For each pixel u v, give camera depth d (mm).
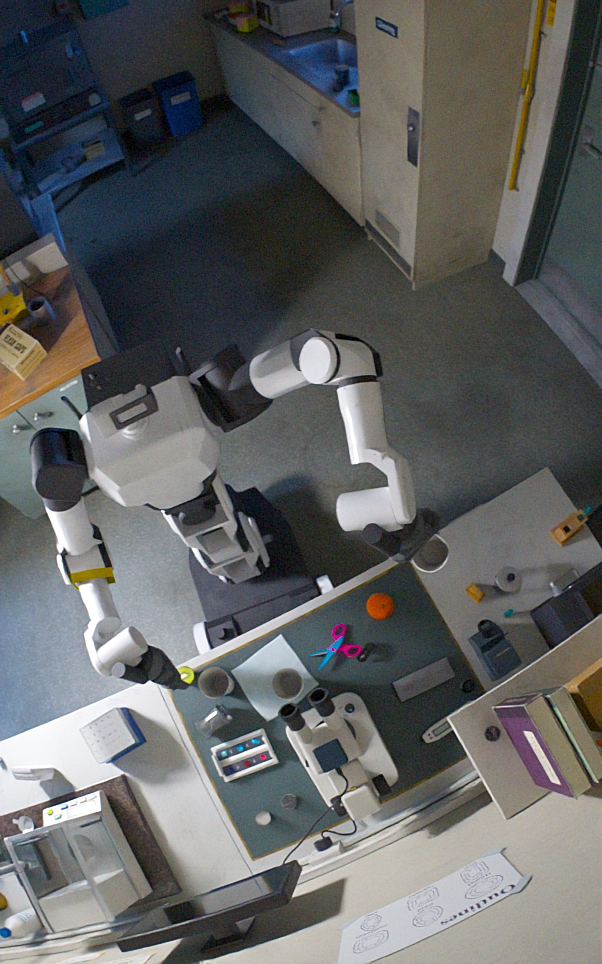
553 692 669
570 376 2645
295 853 1188
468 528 1507
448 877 652
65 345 1891
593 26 1477
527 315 2827
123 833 1212
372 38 1863
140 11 3048
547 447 2498
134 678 1117
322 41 2781
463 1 1485
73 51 2710
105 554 1273
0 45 2734
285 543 2267
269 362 1027
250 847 1204
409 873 760
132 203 3584
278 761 1300
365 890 771
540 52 1711
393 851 939
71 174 3534
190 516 1454
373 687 1358
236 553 1780
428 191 2337
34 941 1046
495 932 420
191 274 3186
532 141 2116
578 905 381
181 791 1282
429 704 1323
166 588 2410
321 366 910
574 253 2515
